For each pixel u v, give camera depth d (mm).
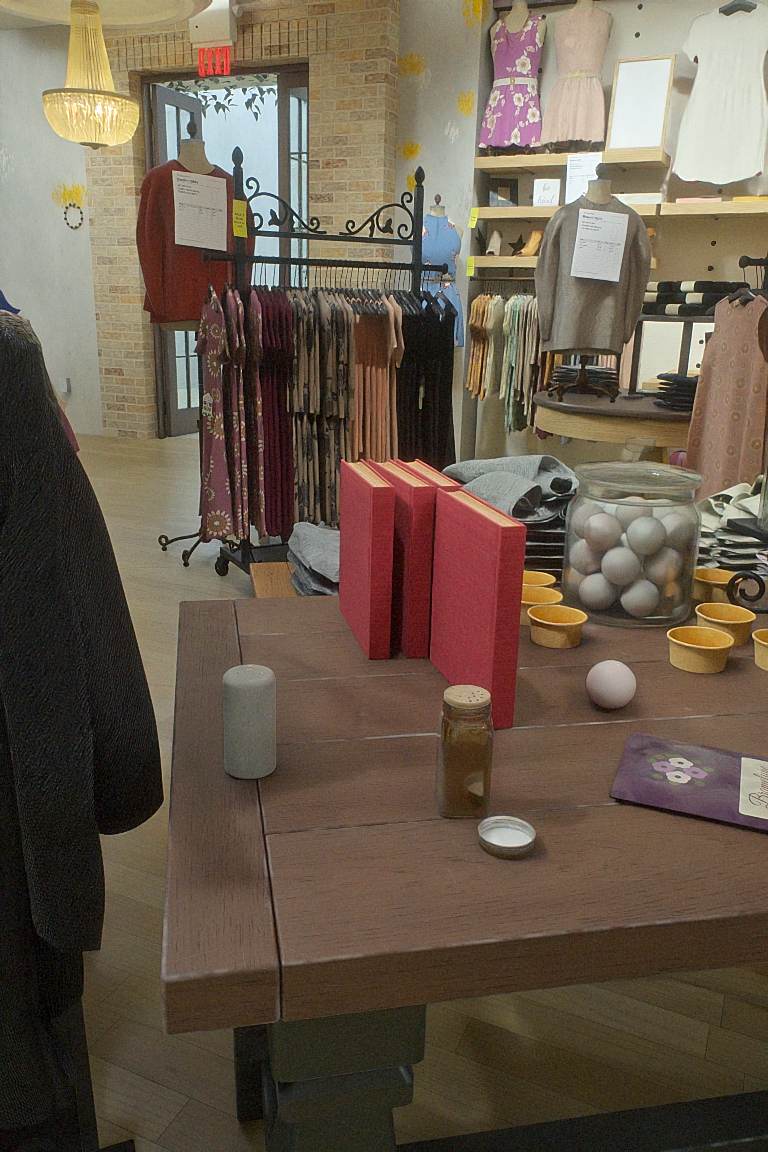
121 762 920
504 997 1584
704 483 3500
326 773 825
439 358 3664
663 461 4509
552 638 1139
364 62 6104
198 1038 1481
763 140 5438
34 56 7153
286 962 590
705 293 4224
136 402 7557
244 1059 1306
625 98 5701
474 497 994
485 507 955
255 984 588
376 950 603
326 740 888
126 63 6826
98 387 7682
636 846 727
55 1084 916
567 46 5706
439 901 653
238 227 3289
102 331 7524
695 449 3567
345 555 1202
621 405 4156
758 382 3177
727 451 3364
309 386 3360
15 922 870
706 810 770
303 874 680
